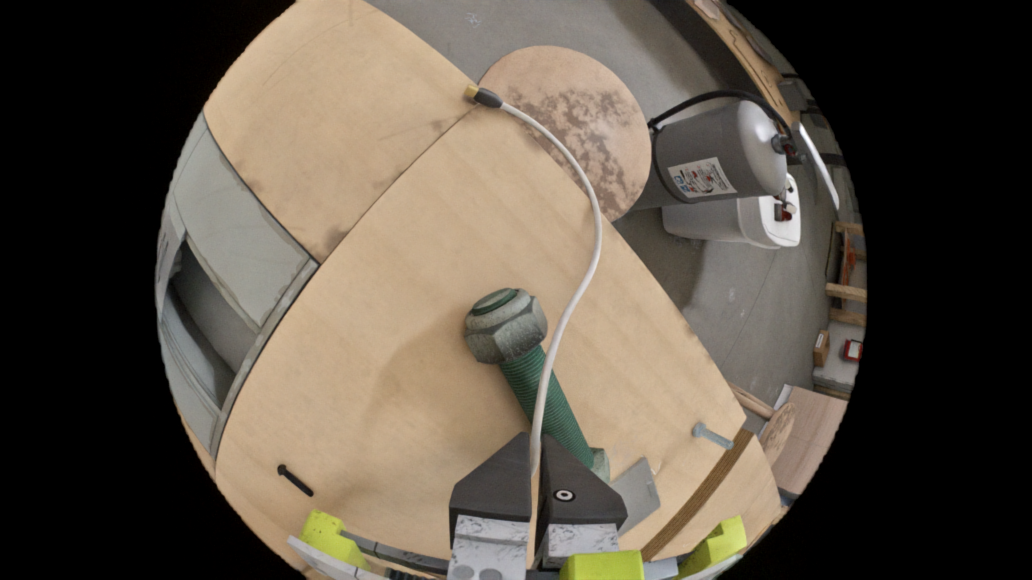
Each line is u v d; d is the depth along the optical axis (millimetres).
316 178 160
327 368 170
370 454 181
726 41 899
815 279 1731
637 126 522
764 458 344
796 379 1742
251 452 153
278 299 158
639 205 924
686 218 1043
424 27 843
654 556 287
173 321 150
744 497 346
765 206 748
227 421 147
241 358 211
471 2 875
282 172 153
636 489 245
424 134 177
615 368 228
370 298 176
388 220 175
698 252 1238
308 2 130
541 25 961
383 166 172
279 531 156
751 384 1478
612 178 513
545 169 200
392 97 168
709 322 1294
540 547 99
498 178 192
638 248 1138
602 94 497
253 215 149
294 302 162
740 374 1423
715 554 70
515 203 196
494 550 87
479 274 194
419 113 174
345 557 77
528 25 947
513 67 448
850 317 1619
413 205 179
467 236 190
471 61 906
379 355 180
